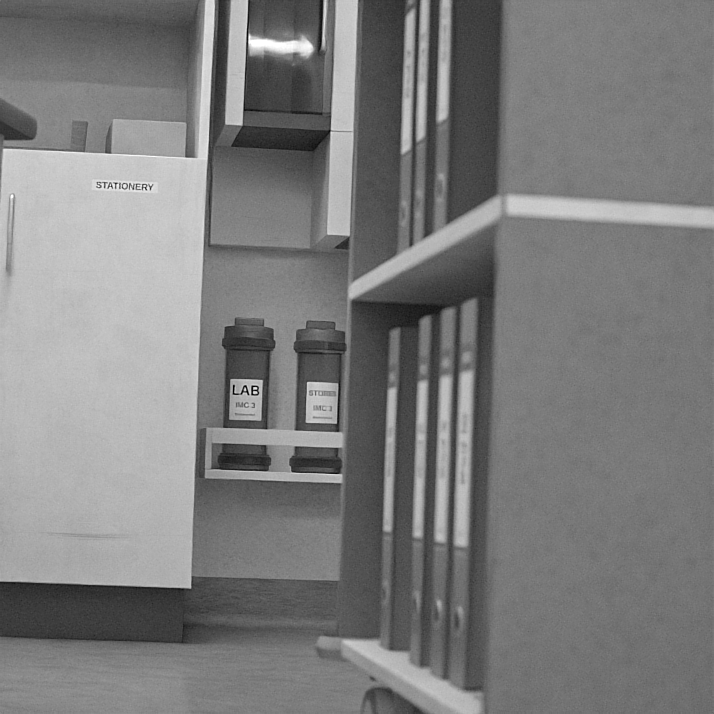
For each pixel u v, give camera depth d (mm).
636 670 1362
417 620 1754
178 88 3994
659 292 1379
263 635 3791
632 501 1368
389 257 2065
